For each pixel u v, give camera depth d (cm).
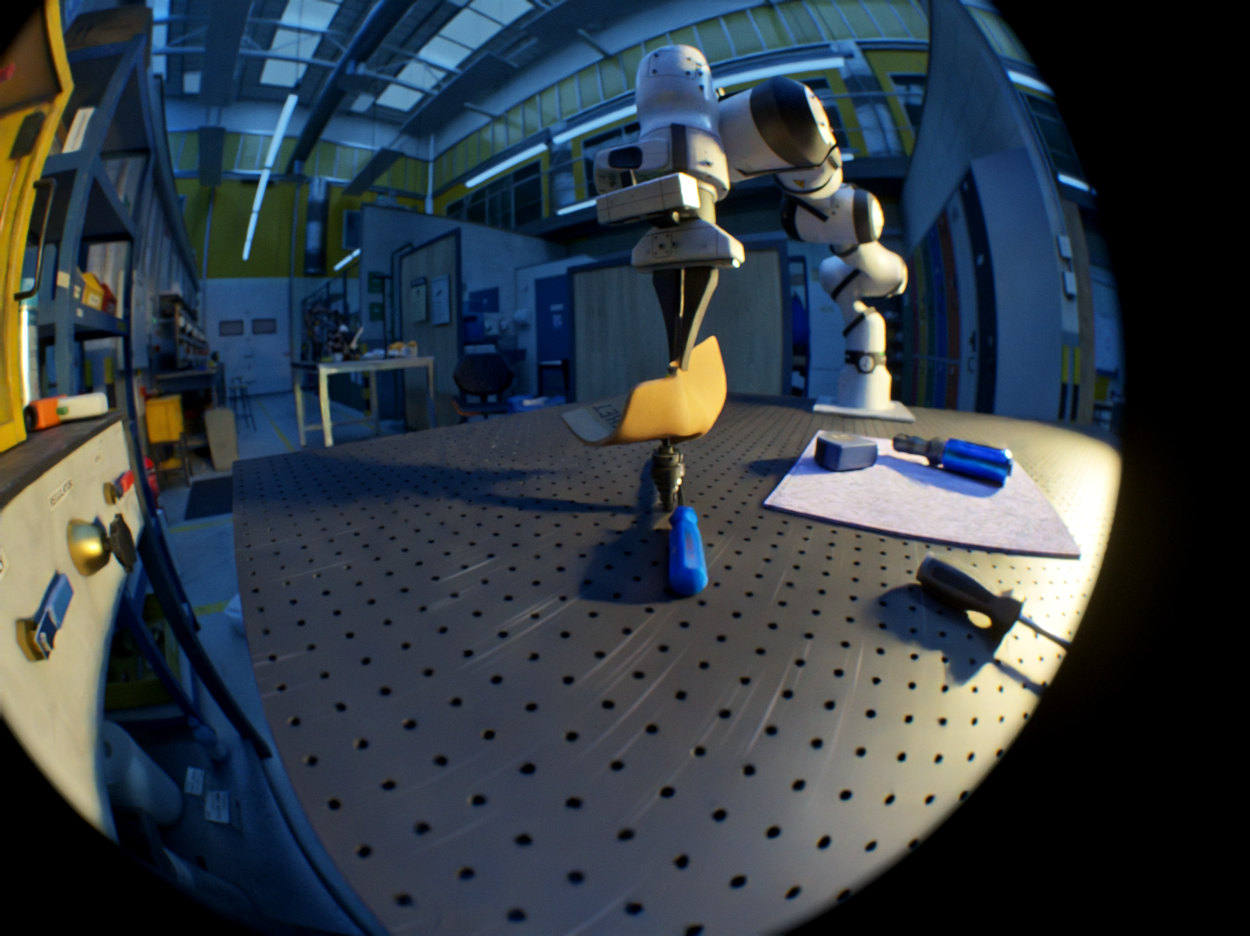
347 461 51.3
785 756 7.1
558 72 690.5
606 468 47.1
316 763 8.8
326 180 877.8
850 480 31.7
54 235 45.4
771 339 139.6
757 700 10.8
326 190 884.2
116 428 35.5
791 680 11.2
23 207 10.8
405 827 6.2
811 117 21.1
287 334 866.6
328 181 884.8
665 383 22.9
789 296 130.0
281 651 14.8
